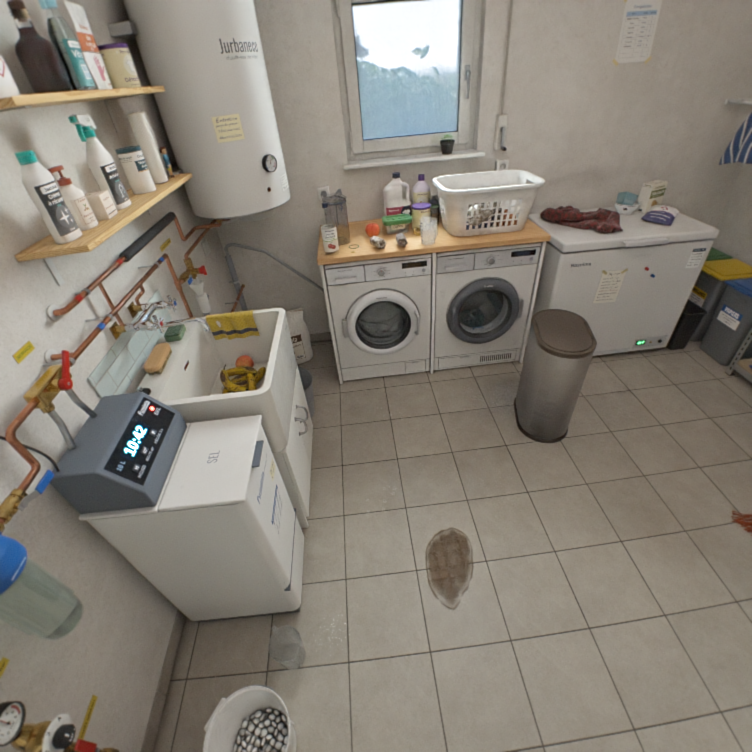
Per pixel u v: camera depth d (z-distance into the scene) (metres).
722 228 2.696
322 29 1.900
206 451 1.148
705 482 1.808
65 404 1.059
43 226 1.042
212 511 1.020
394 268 2.144
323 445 2.204
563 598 1.476
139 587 1.278
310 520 1.837
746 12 1.959
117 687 1.102
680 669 1.257
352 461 2.097
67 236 0.962
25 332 0.950
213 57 1.502
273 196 1.925
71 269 1.138
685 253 2.157
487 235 2.129
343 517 1.838
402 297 2.223
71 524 1.025
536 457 2.017
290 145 2.216
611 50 2.043
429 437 2.188
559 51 2.033
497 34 1.968
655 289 2.293
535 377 1.912
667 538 1.617
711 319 2.554
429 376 2.613
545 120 2.241
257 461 1.106
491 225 2.159
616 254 2.128
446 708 1.242
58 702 0.894
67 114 1.172
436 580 1.572
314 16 1.865
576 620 1.411
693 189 2.561
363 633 1.441
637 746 1.118
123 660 1.147
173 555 1.146
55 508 0.979
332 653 1.396
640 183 2.512
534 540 1.669
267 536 1.174
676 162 2.442
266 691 1.142
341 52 2.016
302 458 1.776
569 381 1.814
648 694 1.215
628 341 2.529
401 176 2.374
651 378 2.418
